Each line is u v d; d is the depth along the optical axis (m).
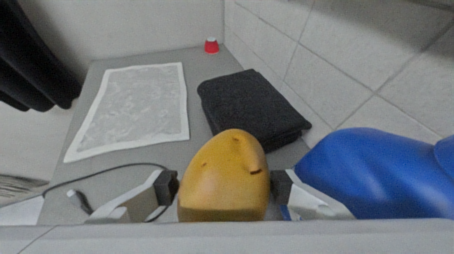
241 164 0.084
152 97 0.476
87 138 0.374
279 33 0.377
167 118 0.422
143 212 0.079
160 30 0.619
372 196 0.115
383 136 0.132
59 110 0.720
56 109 0.711
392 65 0.199
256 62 0.521
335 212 0.064
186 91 0.498
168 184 0.084
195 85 0.529
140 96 0.476
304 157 0.208
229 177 0.079
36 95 0.579
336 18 0.246
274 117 0.307
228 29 0.664
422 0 0.163
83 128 0.391
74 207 0.282
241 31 0.558
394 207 0.105
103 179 0.316
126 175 0.323
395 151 0.112
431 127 0.182
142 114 0.429
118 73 0.553
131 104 0.453
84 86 0.507
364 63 0.228
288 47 0.362
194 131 0.402
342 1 0.231
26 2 0.444
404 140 0.121
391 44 0.194
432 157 0.094
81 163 0.337
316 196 0.074
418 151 0.104
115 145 0.362
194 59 0.643
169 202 0.088
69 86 0.641
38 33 0.500
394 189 0.105
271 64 0.445
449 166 0.083
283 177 0.090
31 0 0.444
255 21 0.458
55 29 0.508
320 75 0.303
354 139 0.140
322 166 0.160
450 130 0.170
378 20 0.199
